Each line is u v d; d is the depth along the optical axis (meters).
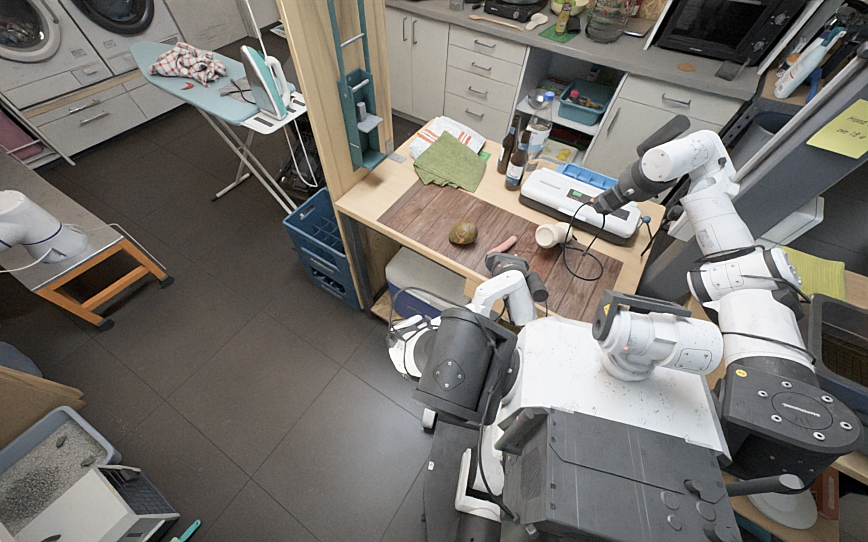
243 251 2.222
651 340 0.400
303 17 0.800
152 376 1.759
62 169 2.623
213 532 1.411
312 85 0.908
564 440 0.421
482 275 1.055
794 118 0.673
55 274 1.587
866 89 0.577
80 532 1.183
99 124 2.665
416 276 1.525
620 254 1.113
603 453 0.414
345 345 1.872
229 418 1.652
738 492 0.419
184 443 1.589
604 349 0.430
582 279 1.052
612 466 0.405
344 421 1.653
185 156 2.748
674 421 0.440
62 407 1.557
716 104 1.814
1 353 1.722
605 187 1.288
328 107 0.990
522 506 0.465
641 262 1.096
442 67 2.493
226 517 1.438
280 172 2.531
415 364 0.594
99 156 2.720
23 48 2.227
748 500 1.257
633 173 0.741
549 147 2.705
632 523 0.374
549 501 0.383
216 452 1.570
